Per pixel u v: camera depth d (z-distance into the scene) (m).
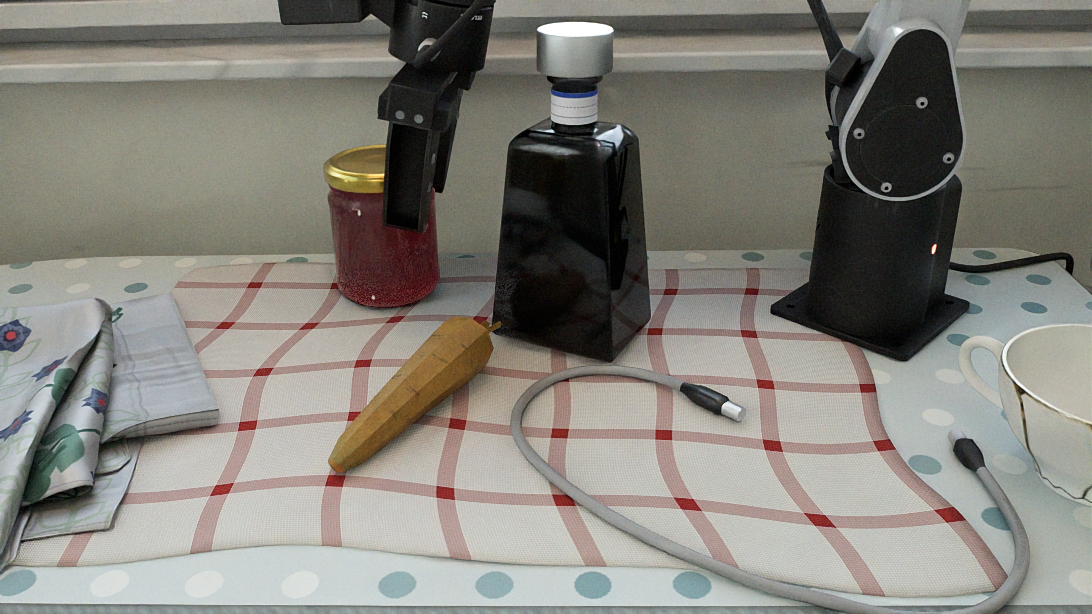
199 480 0.459
